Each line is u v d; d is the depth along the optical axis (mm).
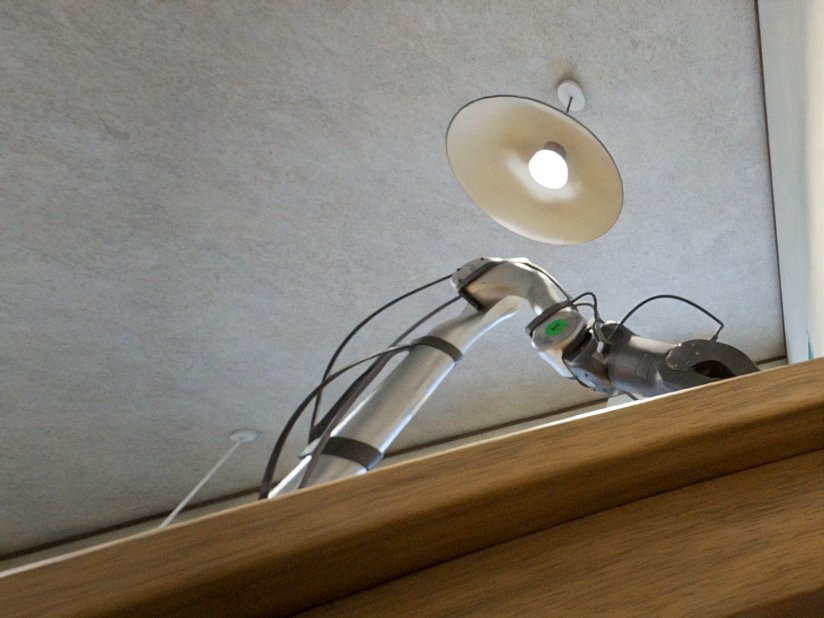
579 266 2135
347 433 496
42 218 1675
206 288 1896
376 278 1979
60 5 1365
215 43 1425
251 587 202
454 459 211
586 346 506
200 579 192
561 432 215
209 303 1939
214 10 1382
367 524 197
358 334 2159
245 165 1630
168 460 2464
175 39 1415
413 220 1832
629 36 1537
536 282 621
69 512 2565
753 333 2797
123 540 205
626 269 2208
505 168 1258
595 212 1363
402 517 197
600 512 237
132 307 1907
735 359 415
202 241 1776
